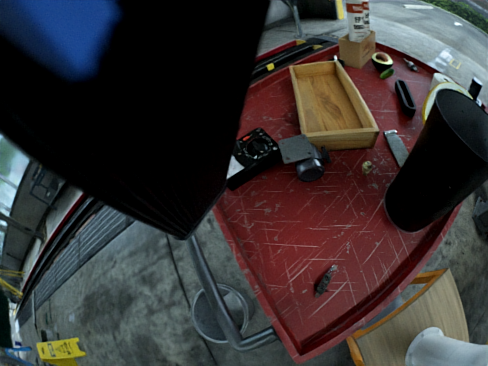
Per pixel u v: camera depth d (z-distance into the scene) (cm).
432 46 124.4
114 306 112.7
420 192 13.9
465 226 49.3
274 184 34.0
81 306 125.1
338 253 23.8
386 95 33.9
